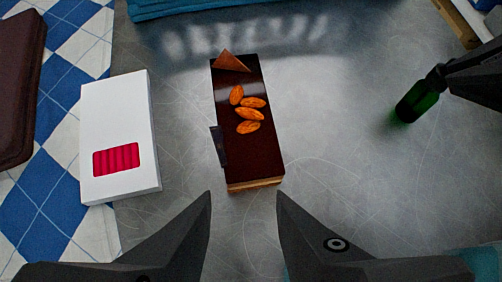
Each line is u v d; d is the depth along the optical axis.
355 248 0.076
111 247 0.210
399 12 0.346
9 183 0.222
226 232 0.223
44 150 0.239
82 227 0.214
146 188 0.218
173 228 0.087
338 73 0.292
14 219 0.209
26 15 0.266
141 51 0.291
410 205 0.239
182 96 0.270
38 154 0.236
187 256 0.085
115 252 0.209
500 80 0.083
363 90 0.286
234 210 0.231
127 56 0.288
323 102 0.276
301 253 0.087
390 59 0.307
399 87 0.292
